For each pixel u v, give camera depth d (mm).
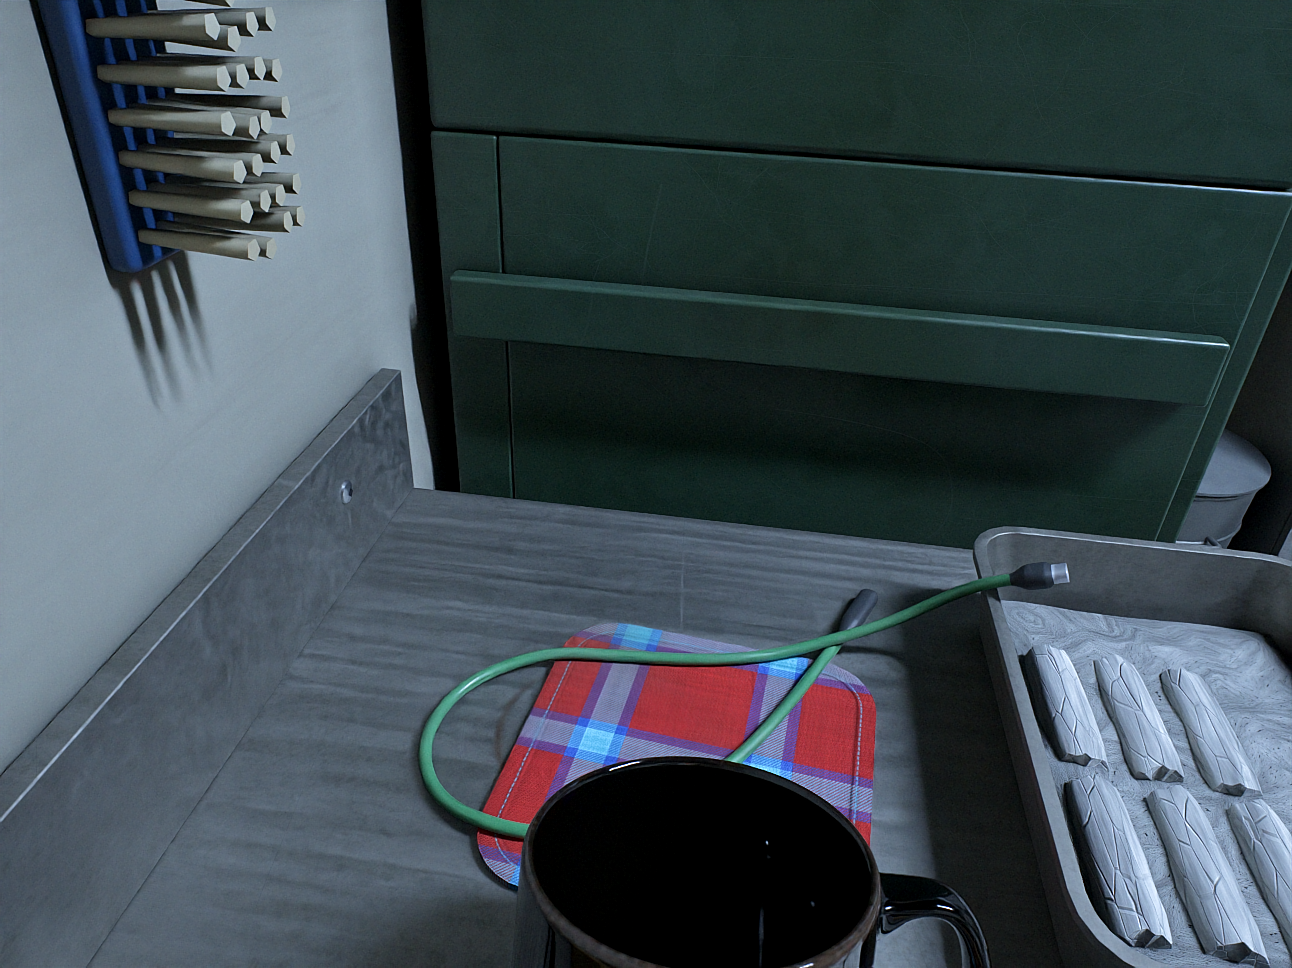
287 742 392
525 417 607
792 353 541
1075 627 450
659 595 486
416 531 528
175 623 336
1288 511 1502
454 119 512
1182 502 610
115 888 317
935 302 528
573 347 560
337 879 338
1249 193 474
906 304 531
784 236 520
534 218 535
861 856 243
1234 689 415
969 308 527
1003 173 486
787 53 470
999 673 413
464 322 560
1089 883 328
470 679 420
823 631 467
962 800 379
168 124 275
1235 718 397
